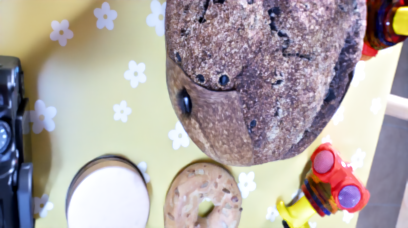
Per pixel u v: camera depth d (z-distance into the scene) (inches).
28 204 8.46
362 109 16.83
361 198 13.88
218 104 10.42
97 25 11.31
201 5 9.90
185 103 10.81
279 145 11.48
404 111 25.45
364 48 14.29
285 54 10.57
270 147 11.45
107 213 11.88
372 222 65.27
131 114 12.37
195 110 10.70
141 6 11.74
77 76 11.40
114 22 11.50
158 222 13.70
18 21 10.42
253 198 15.32
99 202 11.68
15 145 8.70
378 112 17.31
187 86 10.47
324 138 16.24
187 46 10.07
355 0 11.55
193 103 10.62
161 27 12.15
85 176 11.40
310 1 10.23
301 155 15.90
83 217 11.57
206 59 9.97
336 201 13.98
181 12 10.14
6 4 10.21
